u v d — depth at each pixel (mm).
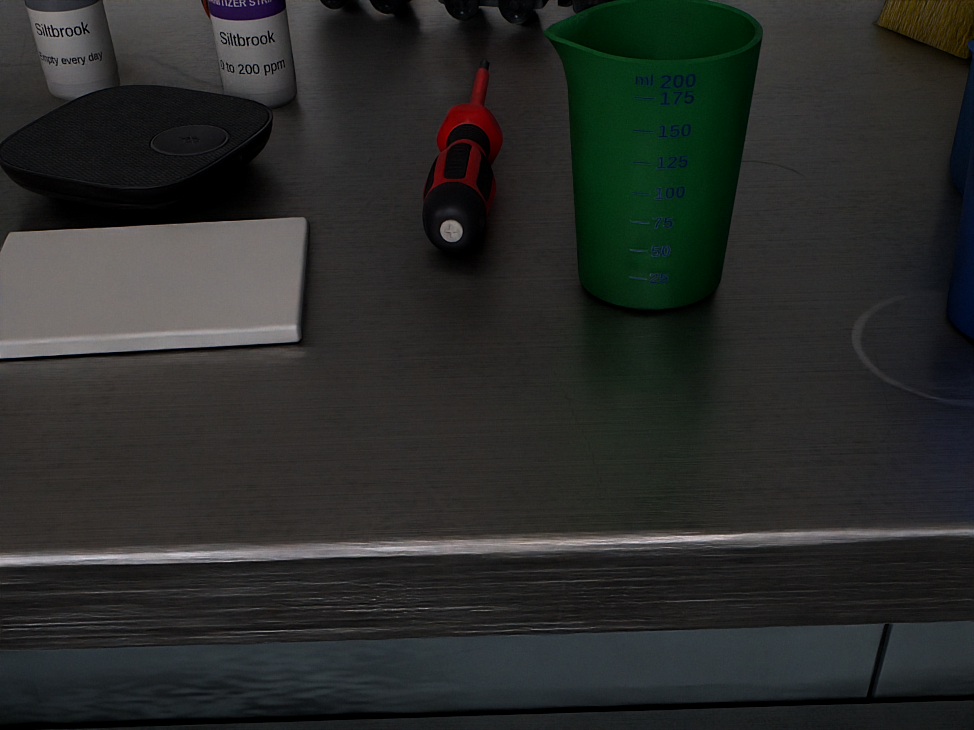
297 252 493
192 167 523
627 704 1356
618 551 380
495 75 643
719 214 451
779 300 476
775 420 419
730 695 1350
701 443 411
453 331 464
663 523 382
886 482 394
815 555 383
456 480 399
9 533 384
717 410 424
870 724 1269
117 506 393
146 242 501
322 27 698
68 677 1307
